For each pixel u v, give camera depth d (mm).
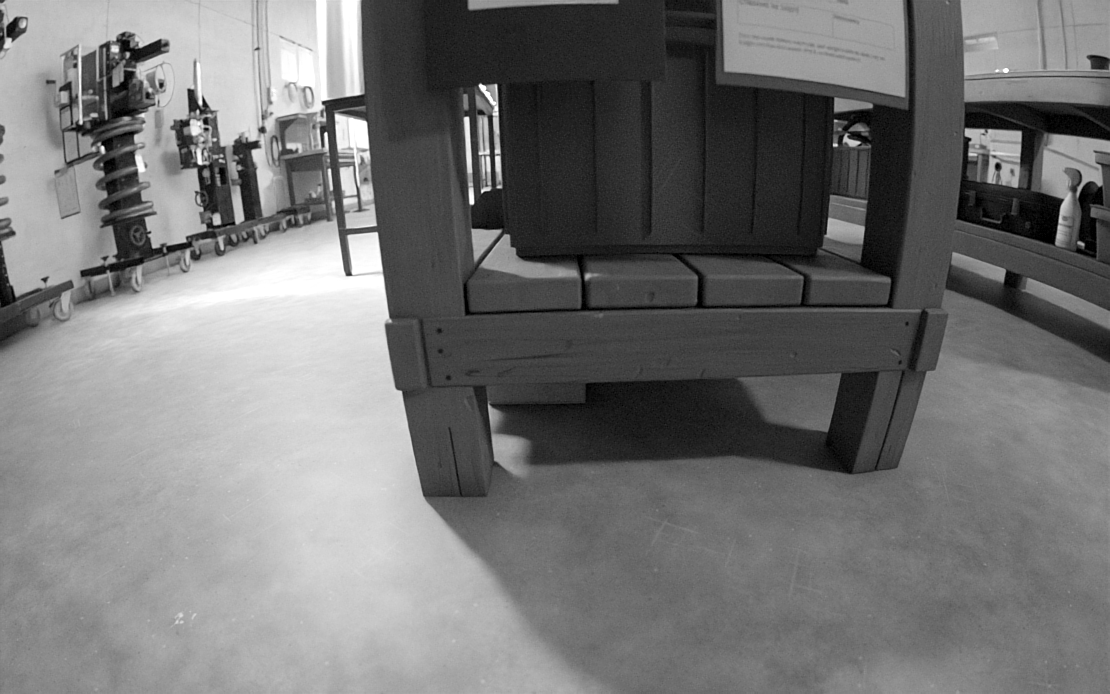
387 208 473
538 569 497
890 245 504
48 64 1568
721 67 397
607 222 591
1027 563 391
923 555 449
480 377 546
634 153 557
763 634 395
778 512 556
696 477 638
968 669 301
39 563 404
